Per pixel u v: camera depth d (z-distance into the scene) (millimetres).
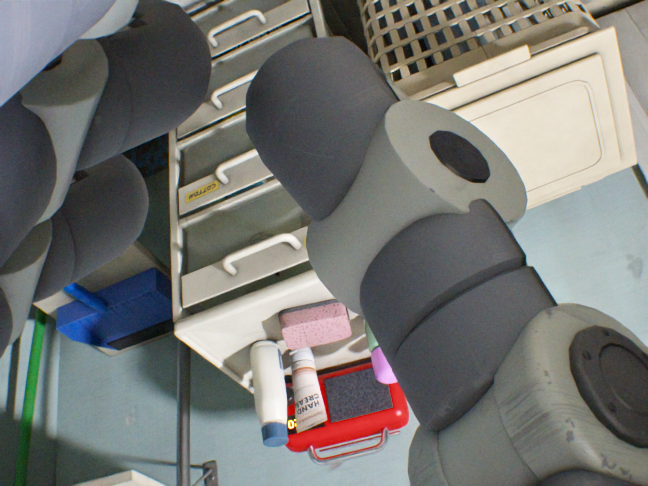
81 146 92
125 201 124
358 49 123
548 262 1267
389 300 103
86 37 75
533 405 83
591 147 1126
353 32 1580
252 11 1309
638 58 1501
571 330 92
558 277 1244
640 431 82
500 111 1038
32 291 110
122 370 1547
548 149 1117
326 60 116
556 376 84
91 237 118
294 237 1010
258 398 1049
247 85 1256
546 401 82
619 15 1583
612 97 1060
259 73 121
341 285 115
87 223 117
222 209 1141
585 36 967
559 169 1158
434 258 99
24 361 1526
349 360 1190
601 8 1594
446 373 94
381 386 1135
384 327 104
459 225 101
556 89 1016
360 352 1174
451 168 107
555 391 82
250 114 121
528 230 1316
